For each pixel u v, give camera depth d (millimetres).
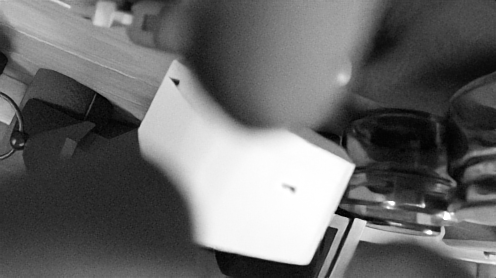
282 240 114
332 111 216
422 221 186
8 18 231
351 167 129
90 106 340
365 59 149
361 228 228
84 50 242
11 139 194
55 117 307
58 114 310
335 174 123
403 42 130
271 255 112
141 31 130
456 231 236
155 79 254
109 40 211
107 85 312
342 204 185
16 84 448
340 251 223
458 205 124
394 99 176
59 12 194
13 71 410
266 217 109
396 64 146
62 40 237
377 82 164
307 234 120
